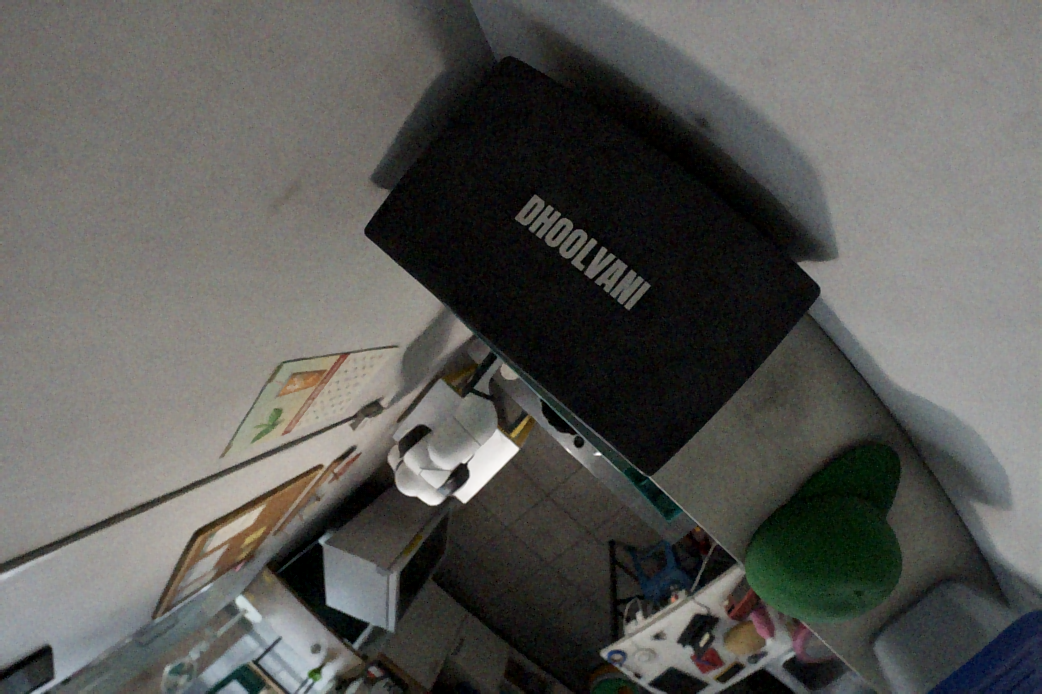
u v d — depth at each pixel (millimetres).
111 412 307
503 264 273
